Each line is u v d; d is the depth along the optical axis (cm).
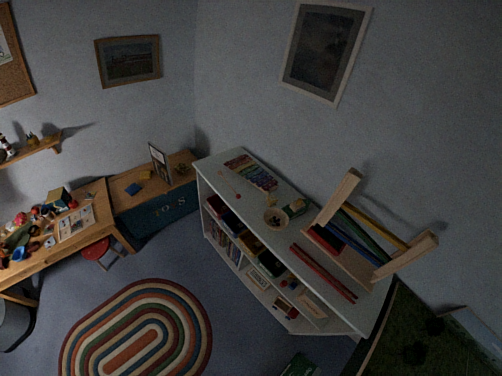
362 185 60.6
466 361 24.3
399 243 43.3
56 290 76.0
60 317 64.6
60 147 75.0
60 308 68.8
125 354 66.8
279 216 71.8
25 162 58.5
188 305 104.0
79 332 64.1
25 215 62.1
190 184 136.4
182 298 106.9
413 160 42.5
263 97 80.0
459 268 35.7
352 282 54.7
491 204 25.1
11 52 26.2
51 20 33.2
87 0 39.5
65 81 57.9
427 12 21.0
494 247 25.0
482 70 17.8
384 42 34.0
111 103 88.1
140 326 83.7
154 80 100.3
